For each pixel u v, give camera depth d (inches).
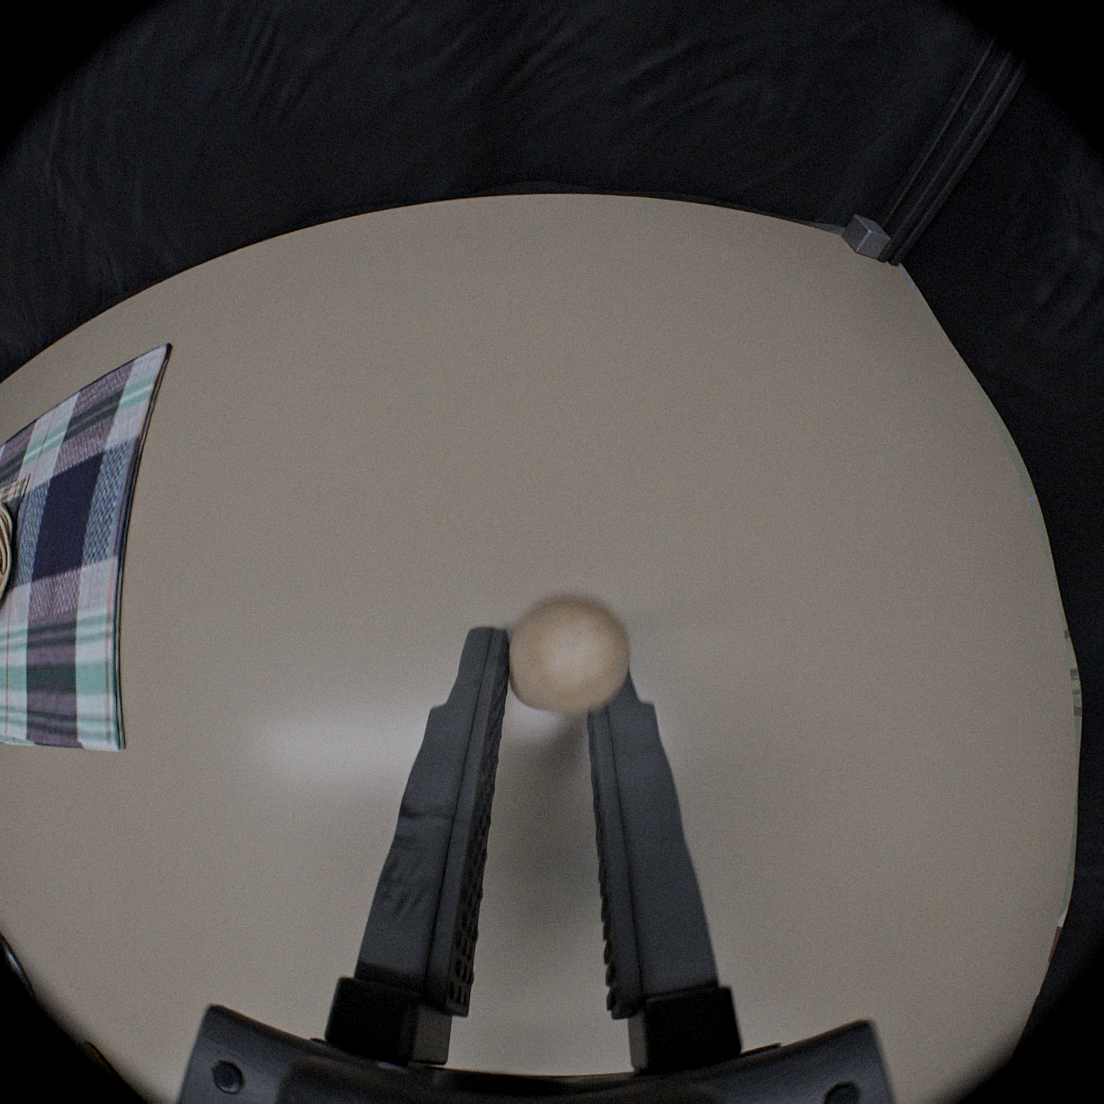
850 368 7.91
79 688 4.53
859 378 7.84
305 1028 3.36
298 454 6.39
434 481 6.36
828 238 10.06
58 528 5.39
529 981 4.14
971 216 6.50
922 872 4.61
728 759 5.33
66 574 5.13
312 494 6.18
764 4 3.67
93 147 3.23
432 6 3.87
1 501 5.26
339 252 8.18
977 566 6.59
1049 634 6.22
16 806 3.43
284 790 4.79
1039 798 4.88
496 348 7.25
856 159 7.63
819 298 8.69
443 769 2.94
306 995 3.64
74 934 2.75
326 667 5.40
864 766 5.30
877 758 5.34
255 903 4.11
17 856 2.94
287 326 7.33
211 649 5.30
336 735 5.12
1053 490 6.88
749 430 7.04
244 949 3.77
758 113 6.90
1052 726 5.46
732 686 5.65
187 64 2.90
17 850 3.00
